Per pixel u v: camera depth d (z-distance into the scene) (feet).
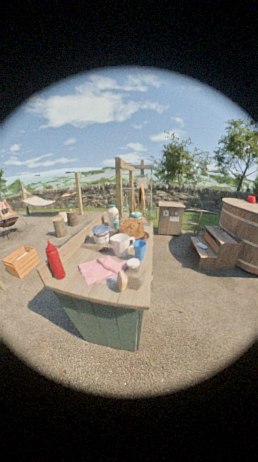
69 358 2.320
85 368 2.132
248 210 4.365
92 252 2.468
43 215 16.153
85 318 1.991
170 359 2.349
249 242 4.603
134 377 1.980
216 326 2.990
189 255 6.938
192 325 3.221
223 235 5.594
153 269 6.020
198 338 2.773
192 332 2.997
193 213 15.276
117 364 2.308
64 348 2.567
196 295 4.340
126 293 1.552
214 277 5.104
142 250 2.060
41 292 4.441
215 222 12.111
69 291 1.542
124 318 1.717
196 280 5.095
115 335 2.132
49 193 19.130
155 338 2.991
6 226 9.158
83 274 1.850
